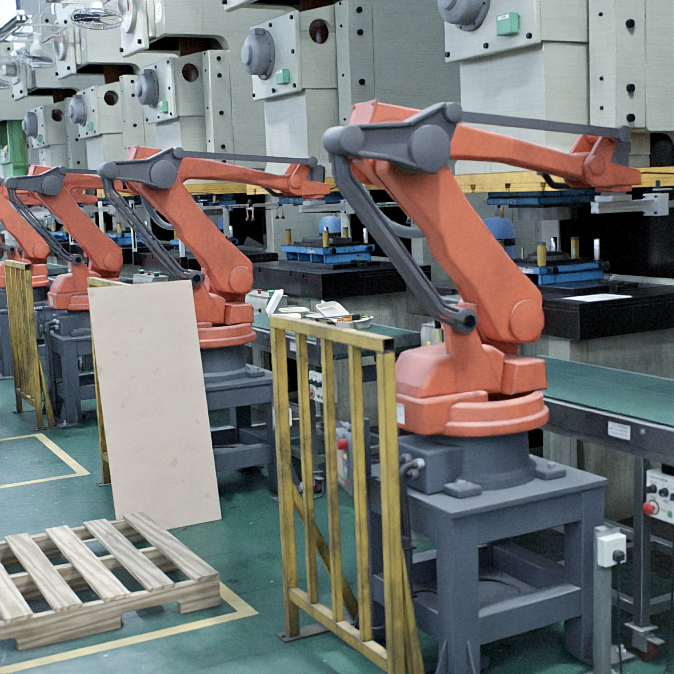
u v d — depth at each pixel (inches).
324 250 274.55
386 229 121.42
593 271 202.70
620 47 180.33
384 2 264.01
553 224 229.78
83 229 296.46
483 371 132.41
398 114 127.82
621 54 180.60
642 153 194.33
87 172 293.91
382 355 115.70
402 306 276.20
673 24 185.39
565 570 136.39
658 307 184.40
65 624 148.69
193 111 351.21
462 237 129.71
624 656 135.58
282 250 296.32
